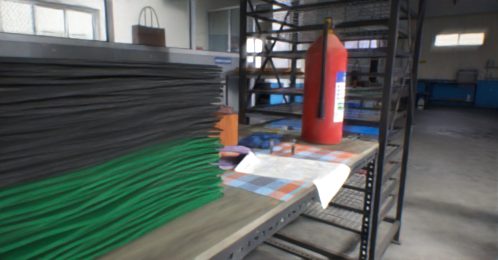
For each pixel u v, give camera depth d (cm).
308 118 124.3
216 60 372.3
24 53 217.8
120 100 47.2
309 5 149.5
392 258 181.5
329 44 117.7
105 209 47.0
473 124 685.4
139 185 52.3
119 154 47.8
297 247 191.6
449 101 1066.3
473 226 221.5
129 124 48.4
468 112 908.3
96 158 44.7
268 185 77.4
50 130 40.3
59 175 41.6
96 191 47.0
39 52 225.0
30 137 38.1
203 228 56.0
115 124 47.5
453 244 197.5
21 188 37.4
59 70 39.6
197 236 53.2
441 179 320.3
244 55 175.1
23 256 38.4
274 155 105.7
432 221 228.1
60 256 42.9
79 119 41.9
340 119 123.4
